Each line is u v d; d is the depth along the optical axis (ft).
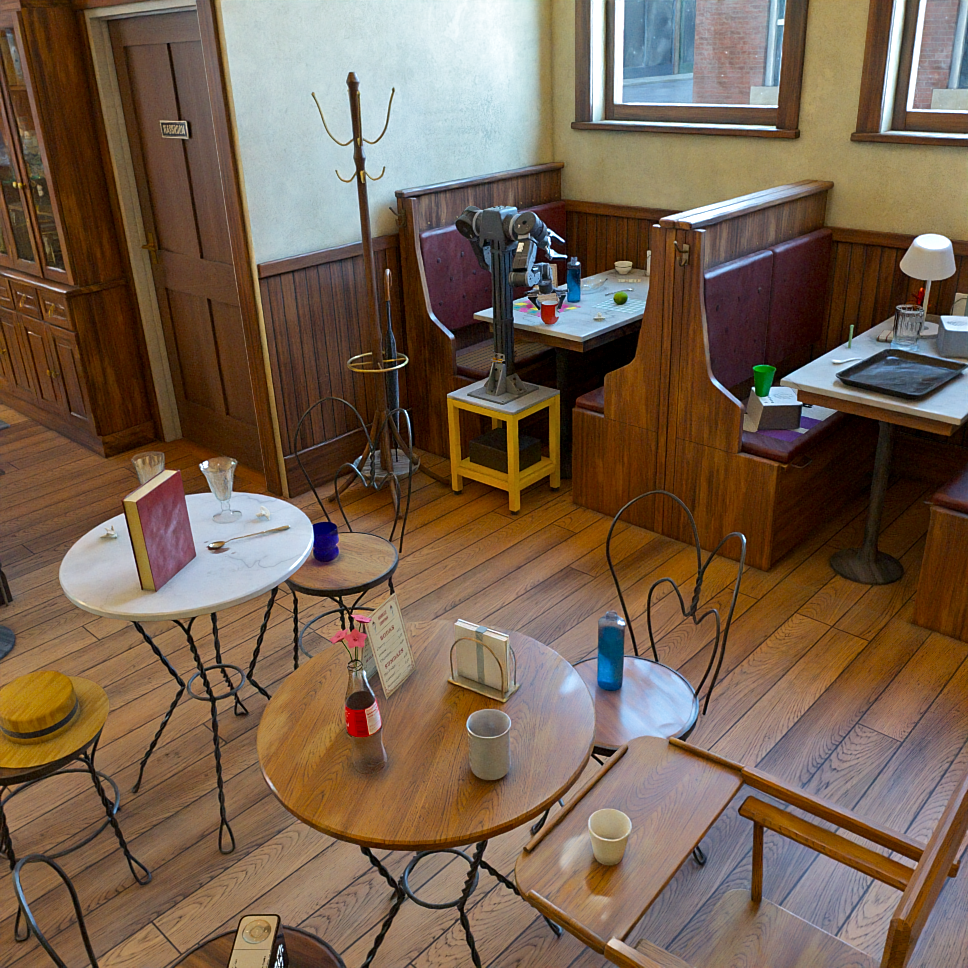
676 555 11.976
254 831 8.025
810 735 8.832
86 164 14.127
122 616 6.732
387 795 4.988
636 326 13.464
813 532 12.369
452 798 4.950
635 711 6.964
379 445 14.941
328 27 12.298
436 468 14.697
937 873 3.401
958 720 8.921
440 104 14.057
